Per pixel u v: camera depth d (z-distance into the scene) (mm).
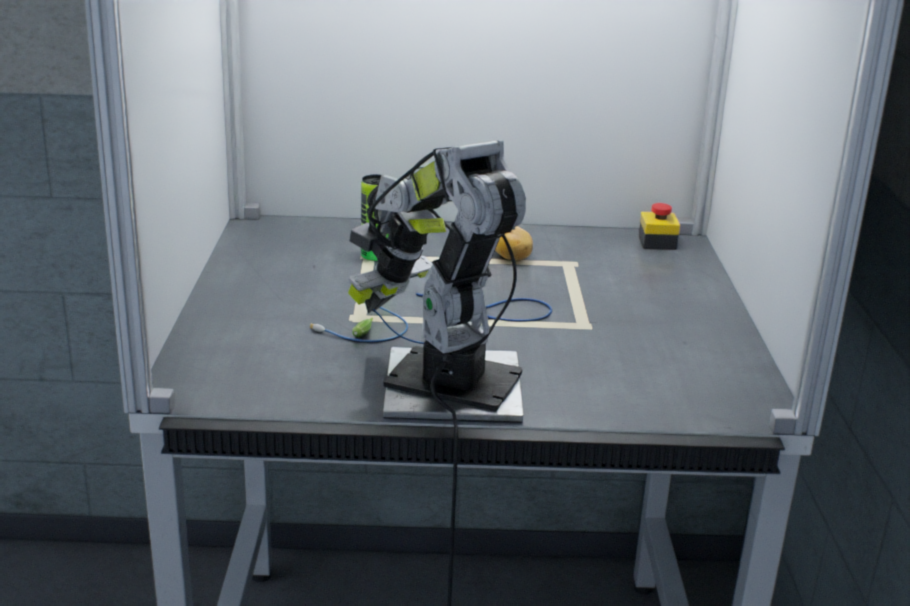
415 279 2060
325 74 2209
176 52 1801
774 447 1580
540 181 2299
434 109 2237
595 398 1684
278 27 2170
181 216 1881
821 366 1558
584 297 2015
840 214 1464
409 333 1859
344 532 2761
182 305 1911
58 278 2482
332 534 2764
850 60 1509
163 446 1599
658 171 2289
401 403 1626
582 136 2259
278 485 2712
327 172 2293
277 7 2154
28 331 2537
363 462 1640
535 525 2763
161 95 1717
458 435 1580
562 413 1640
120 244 1489
